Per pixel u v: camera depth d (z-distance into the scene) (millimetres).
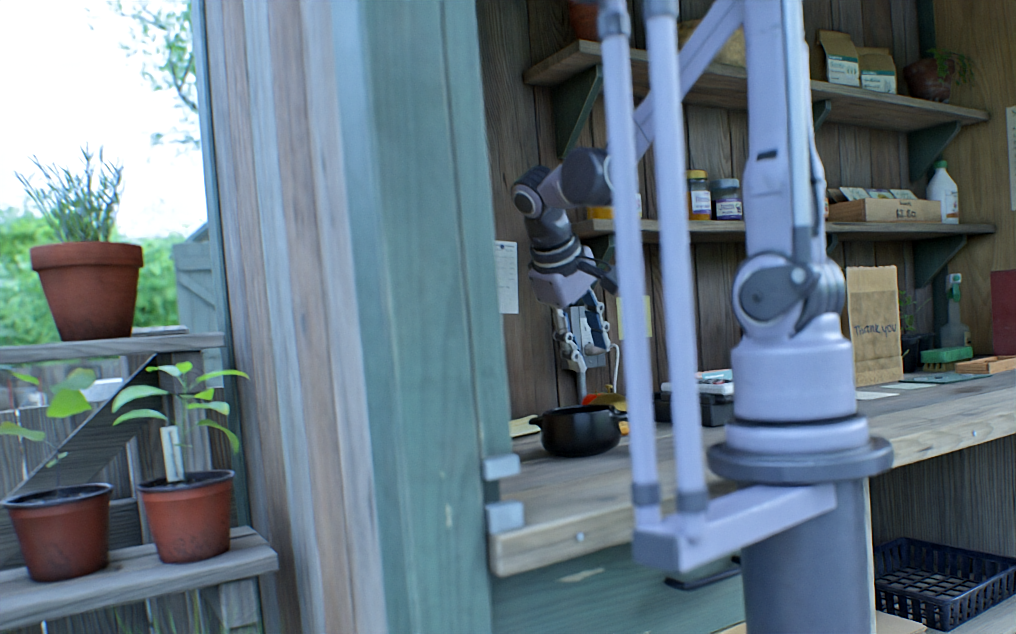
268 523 1074
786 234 700
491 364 671
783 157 697
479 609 665
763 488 671
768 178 704
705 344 1748
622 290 571
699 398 1194
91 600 780
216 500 879
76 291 941
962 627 1332
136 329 1182
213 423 911
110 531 1205
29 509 802
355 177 641
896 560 1642
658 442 1080
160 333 1197
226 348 1153
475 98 661
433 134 637
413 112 627
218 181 1133
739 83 1575
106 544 862
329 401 788
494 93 1440
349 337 719
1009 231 2055
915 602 1356
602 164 848
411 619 635
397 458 627
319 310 785
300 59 759
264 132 894
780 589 705
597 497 772
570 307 1482
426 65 633
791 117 644
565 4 1526
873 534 1775
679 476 550
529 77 1453
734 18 758
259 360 1021
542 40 1498
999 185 2064
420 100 631
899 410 1222
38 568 816
